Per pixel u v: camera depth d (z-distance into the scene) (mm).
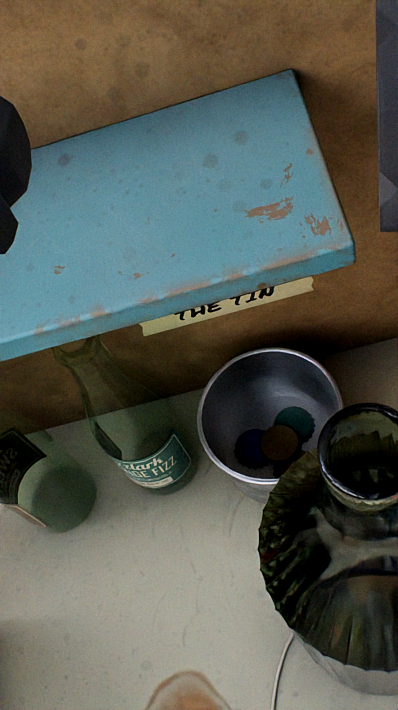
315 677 500
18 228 346
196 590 546
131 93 352
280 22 332
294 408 584
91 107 355
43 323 316
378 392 586
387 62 55
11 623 567
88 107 355
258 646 518
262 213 316
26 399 587
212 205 325
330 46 348
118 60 335
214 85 356
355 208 453
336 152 409
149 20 320
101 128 365
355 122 392
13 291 328
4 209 77
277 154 330
